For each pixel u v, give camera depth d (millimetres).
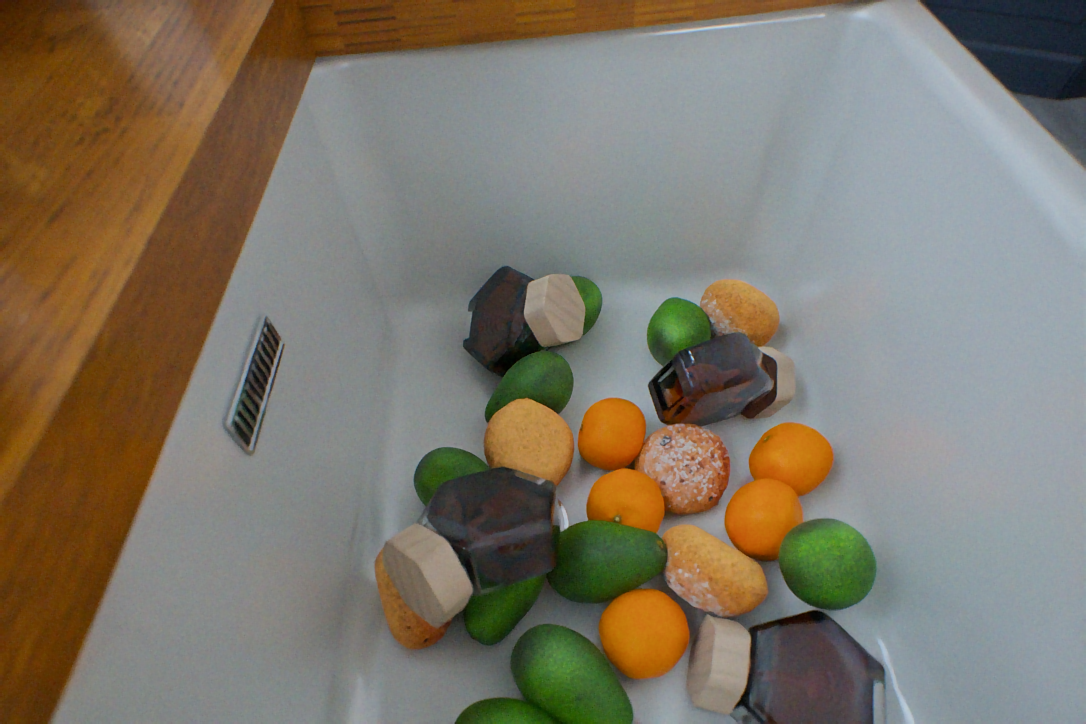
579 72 388
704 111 412
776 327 469
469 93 397
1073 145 1727
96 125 245
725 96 404
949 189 299
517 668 331
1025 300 256
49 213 211
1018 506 264
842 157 398
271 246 308
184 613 218
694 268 529
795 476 383
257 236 294
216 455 246
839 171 403
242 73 272
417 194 458
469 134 420
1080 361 232
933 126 310
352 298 432
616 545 344
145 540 200
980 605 290
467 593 298
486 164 439
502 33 360
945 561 314
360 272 454
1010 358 265
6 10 322
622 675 366
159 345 201
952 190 297
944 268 305
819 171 427
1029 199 254
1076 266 233
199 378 238
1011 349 264
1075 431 236
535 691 321
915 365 331
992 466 278
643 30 370
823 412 439
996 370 273
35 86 269
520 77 389
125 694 187
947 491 310
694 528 354
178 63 276
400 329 540
